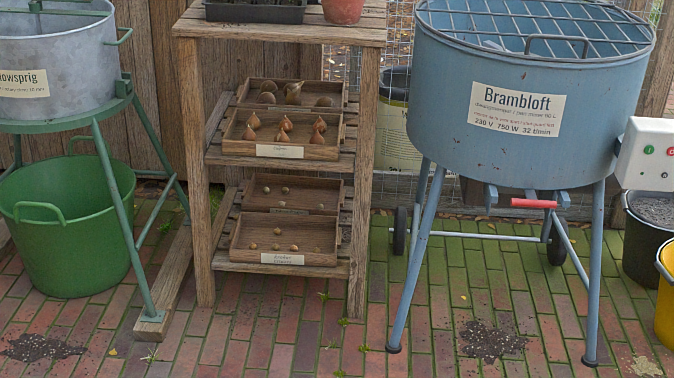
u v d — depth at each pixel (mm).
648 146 1536
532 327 2058
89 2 1767
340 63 3822
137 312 2053
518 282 2238
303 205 2264
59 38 1675
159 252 2303
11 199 2102
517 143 1584
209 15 1680
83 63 1743
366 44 1632
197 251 1977
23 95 1712
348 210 2266
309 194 2323
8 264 2218
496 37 2025
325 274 1988
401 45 4107
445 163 1701
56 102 1742
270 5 1663
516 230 2492
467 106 1598
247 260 2000
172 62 2366
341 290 2173
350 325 2039
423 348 1967
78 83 1754
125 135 2518
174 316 2042
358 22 1725
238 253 1988
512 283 2232
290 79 2170
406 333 2018
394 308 2110
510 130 1573
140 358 1885
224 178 2582
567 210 2525
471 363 1924
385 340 1991
